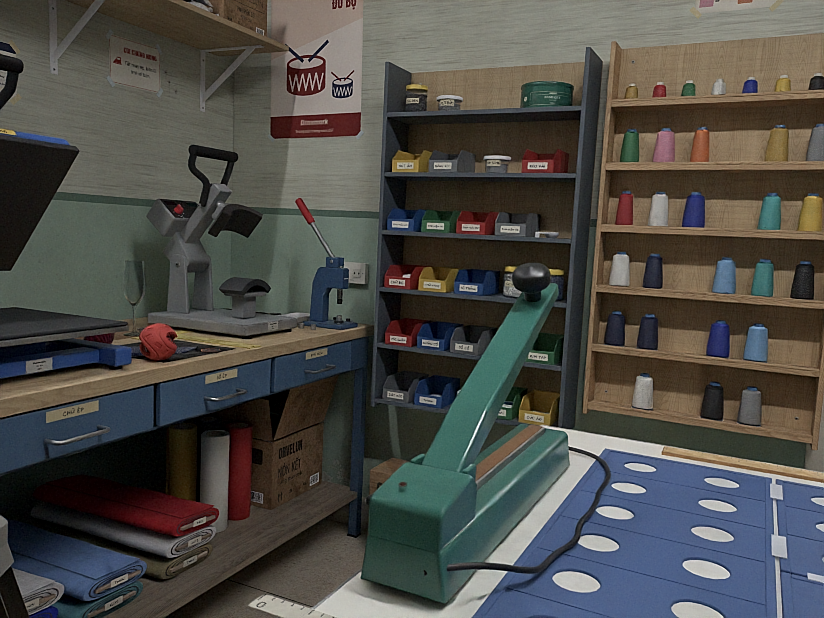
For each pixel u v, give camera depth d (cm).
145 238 246.4
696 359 202.2
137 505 197.9
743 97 192.2
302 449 250.2
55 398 140.4
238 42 248.3
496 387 75.4
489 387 75.6
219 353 184.7
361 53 252.9
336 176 261.5
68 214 218.8
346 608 60.2
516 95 228.5
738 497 90.8
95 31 222.0
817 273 195.6
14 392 135.3
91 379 148.8
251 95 275.6
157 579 189.2
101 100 225.9
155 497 206.4
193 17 221.2
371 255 257.5
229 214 213.1
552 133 224.3
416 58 243.9
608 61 216.2
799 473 101.2
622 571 68.8
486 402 73.4
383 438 261.2
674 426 215.7
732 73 201.0
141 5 212.1
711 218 206.0
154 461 259.7
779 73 196.0
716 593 65.6
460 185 239.3
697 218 201.7
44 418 139.1
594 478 95.0
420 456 69.7
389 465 248.6
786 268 198.7
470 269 237.1
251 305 222.5
